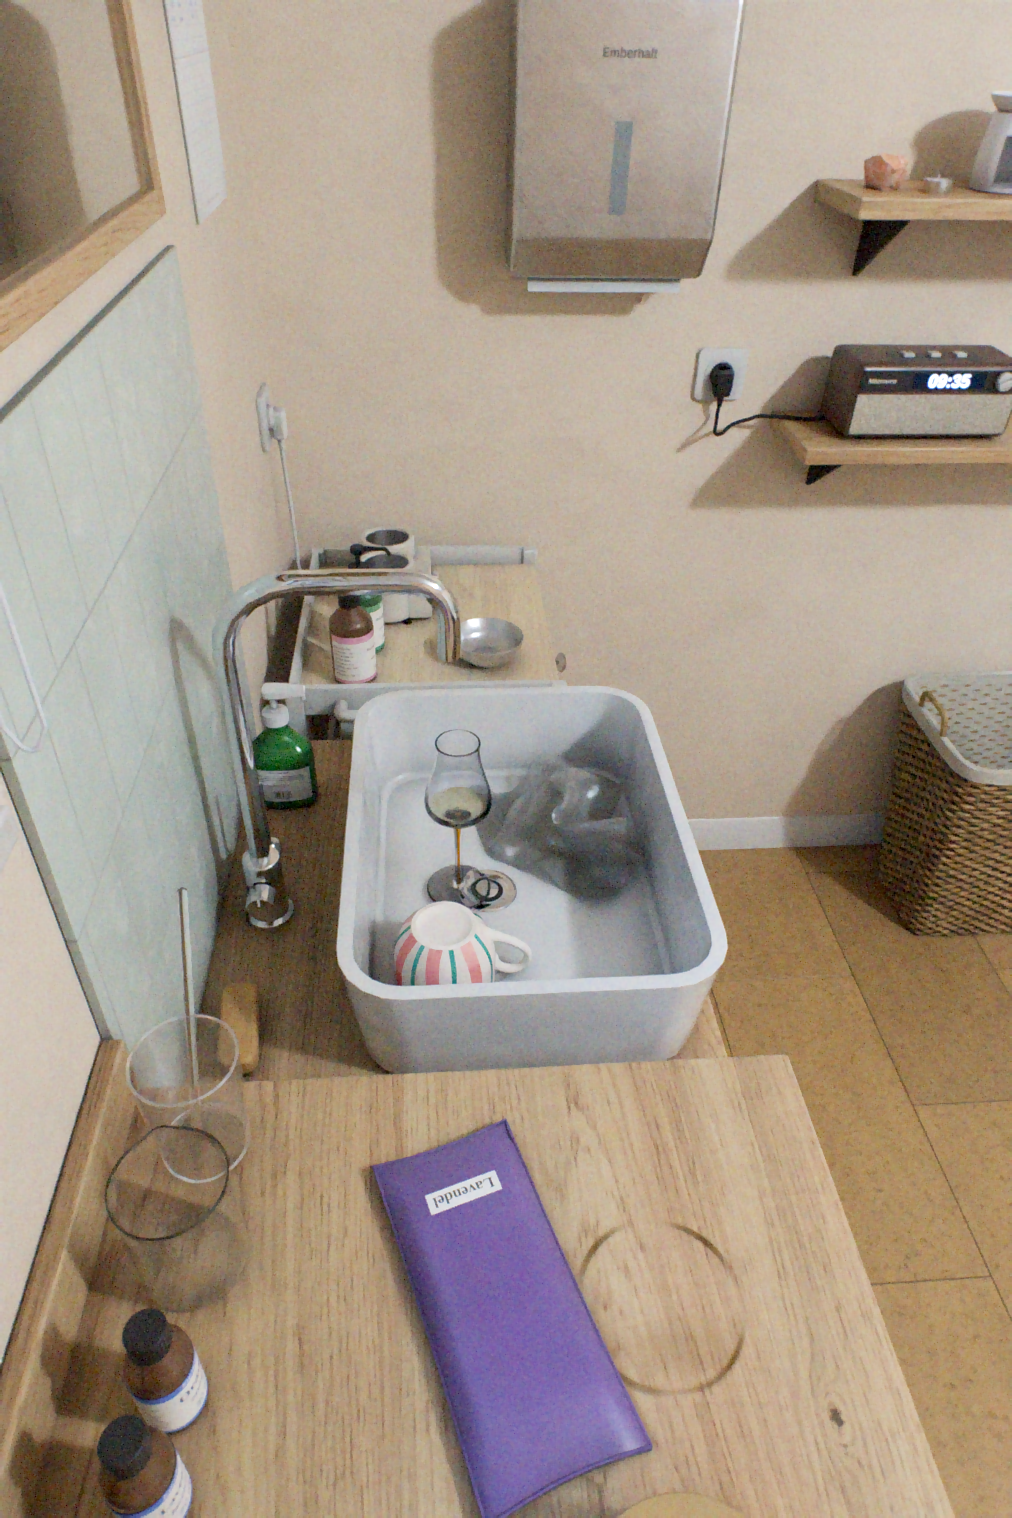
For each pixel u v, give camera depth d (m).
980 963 2.036
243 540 1.302
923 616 1.949
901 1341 1.450
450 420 1.638
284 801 1.199
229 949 1.027
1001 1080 1.812
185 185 1.036
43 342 0.634
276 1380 0.582
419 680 1.417
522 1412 0.554
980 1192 1.637
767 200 1.474
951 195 1.348
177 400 0.938
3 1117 0.545
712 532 1.801
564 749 1.231
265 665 1.448
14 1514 0.507
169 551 0.893
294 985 0.991
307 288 1.499
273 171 1.402
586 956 1.002
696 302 1.554
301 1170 0.686
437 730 1.202
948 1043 1.874
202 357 1.091
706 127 1.299
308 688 1.342
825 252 1.524
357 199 1.432
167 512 0.890
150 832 0.808
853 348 1.544
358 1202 0.669
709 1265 0.641
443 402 1.619
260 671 1.404
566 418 1.651
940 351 1.543
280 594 0.824
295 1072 0.911
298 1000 0.976
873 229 1.467
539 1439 0.545
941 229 1.517
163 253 0.917
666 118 1.289
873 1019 1.915
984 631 1.982
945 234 1.522
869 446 1.536
